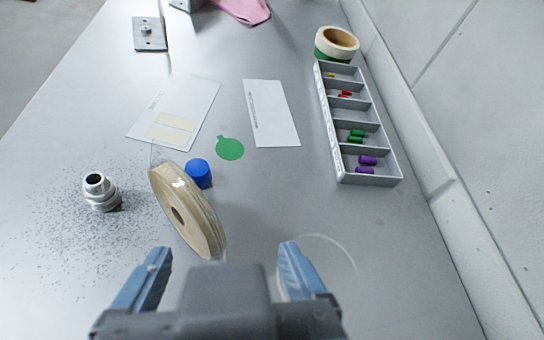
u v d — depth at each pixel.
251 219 0.341
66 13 1.991
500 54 0.332
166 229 0.311
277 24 0.675
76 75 0.425
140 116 0.402
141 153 0.365
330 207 0.378
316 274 0.130
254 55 0.568
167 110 0.420
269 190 0.373
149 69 0.471
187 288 0.075
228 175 0.374
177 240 0.306
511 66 0.318
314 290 0.117
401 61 0.526
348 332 0.287
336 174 0.410
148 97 0.430
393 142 0.493
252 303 0.070
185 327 0.062
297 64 0.583
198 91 0.462
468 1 0.385
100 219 0.302
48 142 0.345
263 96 0.491
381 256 0.349
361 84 0.544
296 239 0.338
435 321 0.313
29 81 1.535
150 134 0.385
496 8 0.342
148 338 0.079
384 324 0.299
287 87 0.525
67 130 0.362
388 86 0.561
